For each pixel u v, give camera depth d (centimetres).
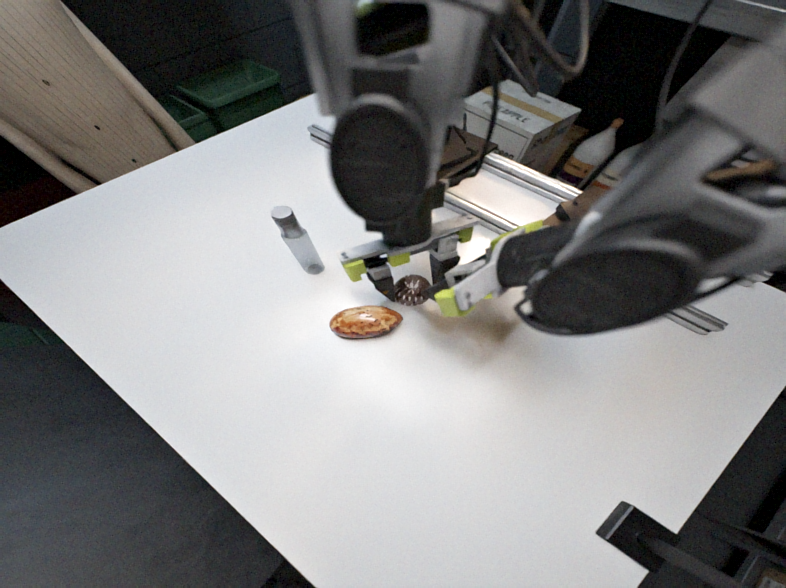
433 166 12.9
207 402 26.1
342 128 9.2
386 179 11.0
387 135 9.3
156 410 25.8
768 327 29.0
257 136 40.9
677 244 6.9
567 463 24.0
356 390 26.5
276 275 31.5
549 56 9.9
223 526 32.1
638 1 51.2
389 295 27.4
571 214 30.4
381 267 22.8
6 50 32.7
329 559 21.5
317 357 27.8
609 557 21.5
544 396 26.3
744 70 5.5
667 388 26.5
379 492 23.2
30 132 40.2
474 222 21.1
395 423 25.3
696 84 56.1
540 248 14.2
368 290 30.8
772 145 5.8
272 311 29.8
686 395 26.3
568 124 68.1
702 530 90.1
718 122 6.0
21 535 23.8
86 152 44.4
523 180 36.2
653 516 22.5
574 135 90.4
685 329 28.9
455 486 23.4
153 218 34.9
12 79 34.6
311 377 27.0
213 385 26.7
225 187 36.9
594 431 25.0
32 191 149.2
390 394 26.3
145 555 26.7
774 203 7.6
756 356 27.7
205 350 28.1
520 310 13.0
